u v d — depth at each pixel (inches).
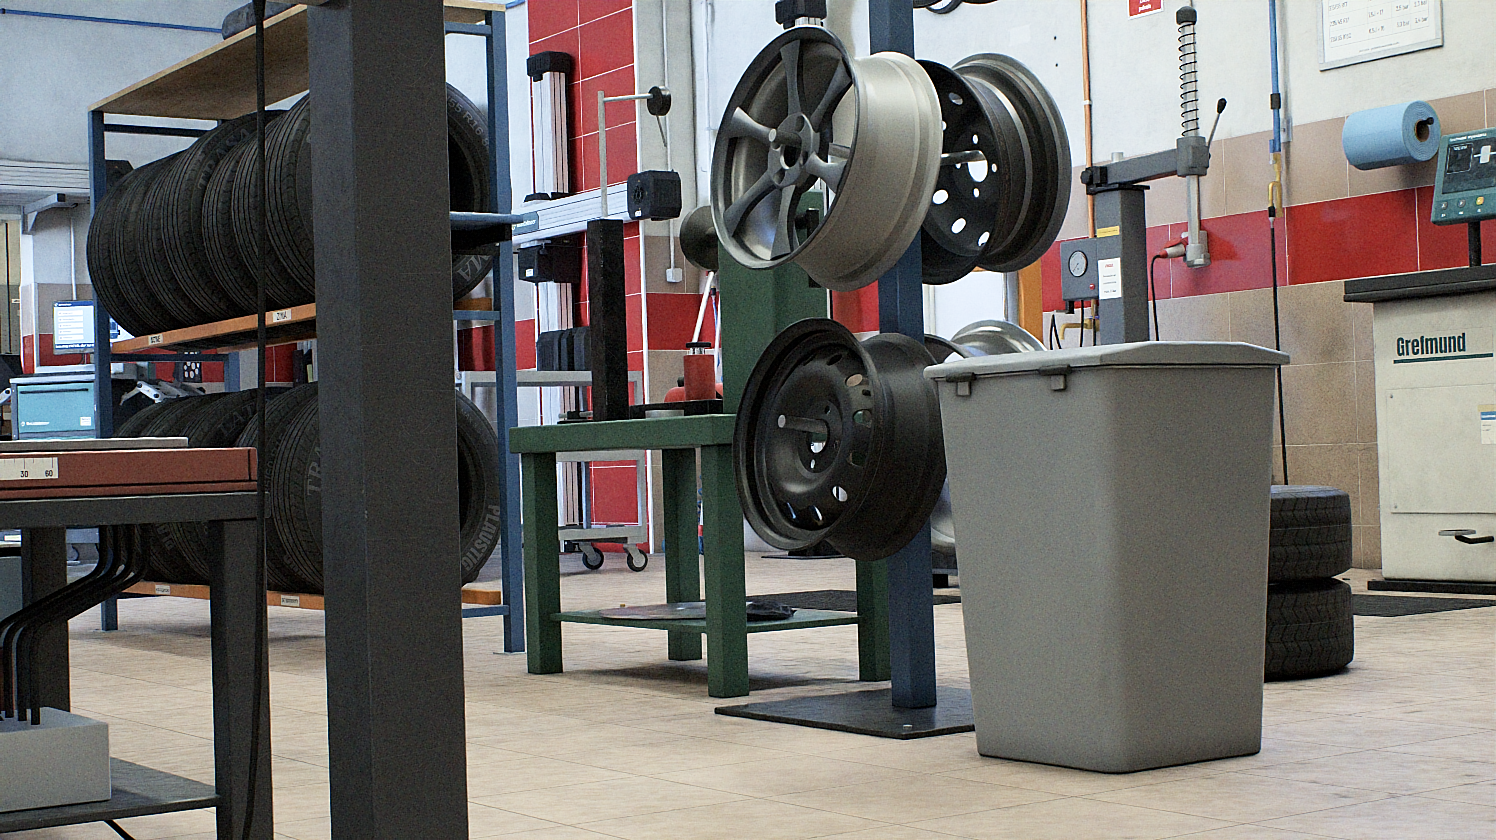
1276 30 321.45
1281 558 165.49
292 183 207.12
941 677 177.86
